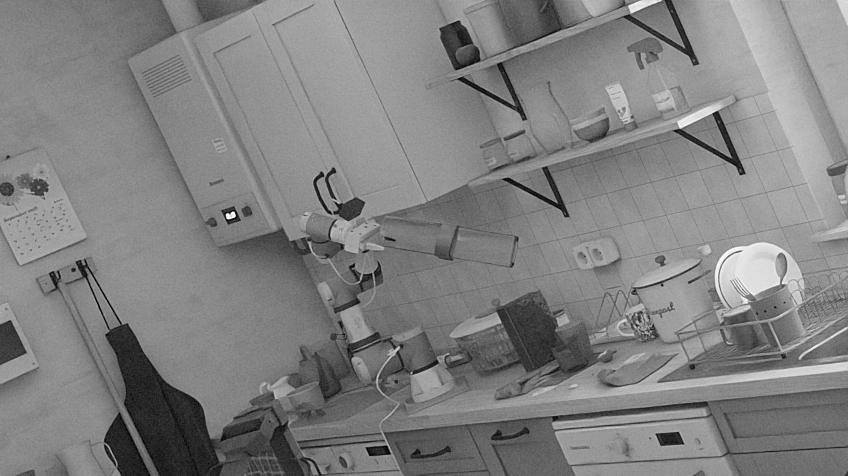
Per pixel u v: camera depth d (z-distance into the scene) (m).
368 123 5.326
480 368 5.572
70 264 6.106
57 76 6.202
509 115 5.385
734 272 4.433
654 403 4.389
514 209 5.541
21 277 6.027
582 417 4.672
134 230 6.266
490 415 4.940
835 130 4.680
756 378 4.094
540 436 4.843
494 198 5.593
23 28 6.163
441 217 5.843
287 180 5.792
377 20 5.289
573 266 5.441
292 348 6.522
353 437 5.647
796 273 4.528
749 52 4.572
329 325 6.616
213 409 6.322
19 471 5.925
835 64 3.452
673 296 4.773
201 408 6.296
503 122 5.420
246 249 6.483
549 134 5.284
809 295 4.734
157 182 6.339
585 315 5.496
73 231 6.131
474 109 5.425
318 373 6.081
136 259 6.253
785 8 4.639
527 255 5.587
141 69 6.226
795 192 4.640
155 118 6.296
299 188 5.758
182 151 6.251
